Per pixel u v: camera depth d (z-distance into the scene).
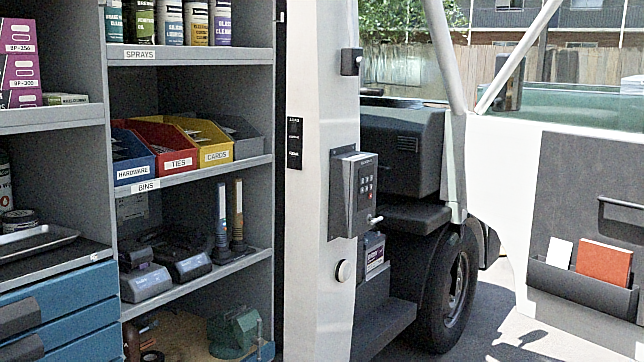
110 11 1.332
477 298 4.102
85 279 1.310
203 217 2.090
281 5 1.883
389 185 3.068
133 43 1.423
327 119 1.827
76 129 1.382
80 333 1.319
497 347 3.424
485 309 3.929
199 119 1.790
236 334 1.841
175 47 1.462
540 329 3.662
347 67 1.808
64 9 1.327
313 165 1.828
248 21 1.825
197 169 1.600
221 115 1.939
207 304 2.160
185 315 2.177
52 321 1.263
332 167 1.848
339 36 1.846
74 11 1.309
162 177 1.492
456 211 3.150
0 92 1.143
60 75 1.379
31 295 1.204
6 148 1.567
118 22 1.351
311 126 1.806
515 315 3.850
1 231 1.472
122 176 1.413
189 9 1.560
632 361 3.305
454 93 2.951
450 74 2.877
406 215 2.950
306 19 1.748
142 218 2.131
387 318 2.772
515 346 3.441
